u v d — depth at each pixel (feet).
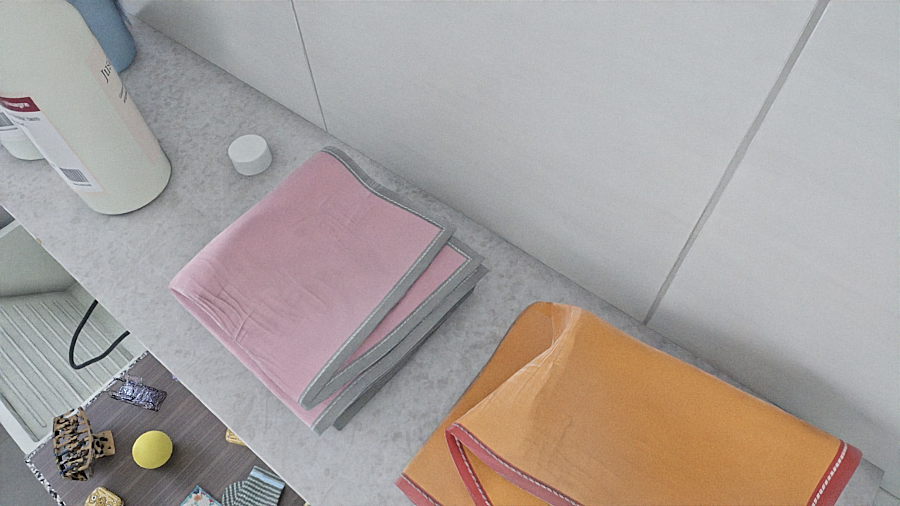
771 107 0.729
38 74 1.086
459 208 1.416
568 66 0.895
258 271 1.185
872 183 0.708
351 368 1.072
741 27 0.683
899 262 0.757
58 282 5.186
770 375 1.091
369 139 1.468
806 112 0.702
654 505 0.936
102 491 3.228
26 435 3.645
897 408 0.936
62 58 1.102
